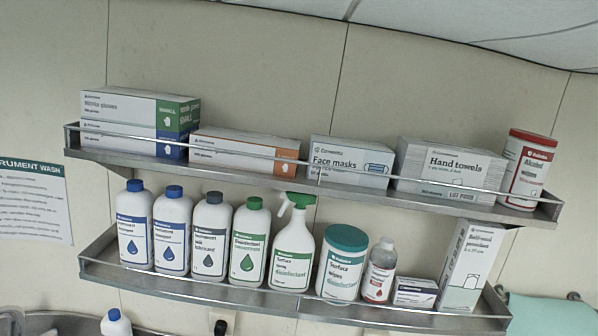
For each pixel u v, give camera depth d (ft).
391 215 2.922
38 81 2.576
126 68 2.541
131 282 2.464
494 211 2.226
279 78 2.553
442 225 2.944
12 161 2.804
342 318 2.492
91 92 2.078
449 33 2.125
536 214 2.302
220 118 2.663
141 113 2.116
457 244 2.591
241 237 2.504
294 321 3.325
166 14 2.408
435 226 2.949
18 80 2.579
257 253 2.549
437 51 2.469
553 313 2.880
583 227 2.938
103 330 3.008
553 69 2.477
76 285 3.264
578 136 2.651
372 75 2.534
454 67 2.504
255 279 2.630
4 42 2.492
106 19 2.413
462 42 2.391
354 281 2.559
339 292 2.556
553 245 3.006
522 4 1.107
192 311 3.311
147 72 2.552
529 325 2.848
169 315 3.340
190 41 2.474
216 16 2.414
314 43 2.466
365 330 3.264
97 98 2.090
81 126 2.139
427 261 3.069
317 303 2.607
